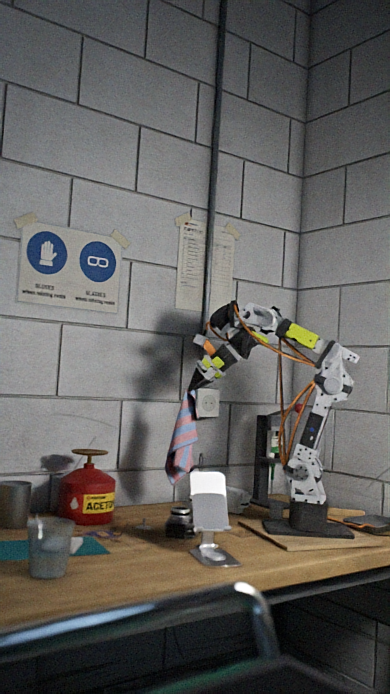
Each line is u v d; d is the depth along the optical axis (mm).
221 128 2049
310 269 2195
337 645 1970
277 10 2202
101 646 1775
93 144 1777
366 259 2003
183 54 1963
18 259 1646
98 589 1100
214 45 2036
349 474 1996
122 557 1301
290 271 2225
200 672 1976
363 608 1904
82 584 1121
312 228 2203
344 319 2055
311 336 1585
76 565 1229
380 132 1999
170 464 1695
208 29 2022
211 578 1198
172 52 1939
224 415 2043
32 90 1681
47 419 1688
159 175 1906
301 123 2275
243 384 2092
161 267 1914
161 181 1910
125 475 1826
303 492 1631
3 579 1122
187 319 1961
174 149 1940
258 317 1626
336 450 2037
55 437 1701
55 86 1712
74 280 1737
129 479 1834
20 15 1656
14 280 1639
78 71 1760
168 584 1149
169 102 1931
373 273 1976
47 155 1696
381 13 2033
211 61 2028
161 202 1910
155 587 1128
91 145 1774
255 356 2124
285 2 2234
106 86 1804
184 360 1953
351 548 1482
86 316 1759
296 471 1567
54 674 1691
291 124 2236
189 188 1971
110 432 1799
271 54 2183
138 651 1845
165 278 1915
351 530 1622
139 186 1865
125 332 1832
